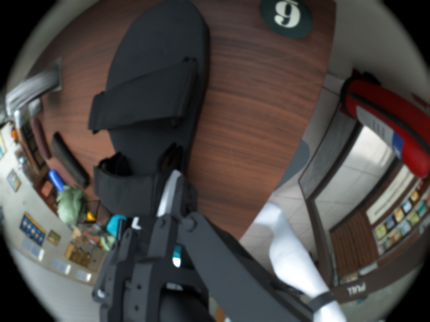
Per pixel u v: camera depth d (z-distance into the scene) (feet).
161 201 0.238
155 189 0.219
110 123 0.212
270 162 0.479
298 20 0.191
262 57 0.282
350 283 0.877
